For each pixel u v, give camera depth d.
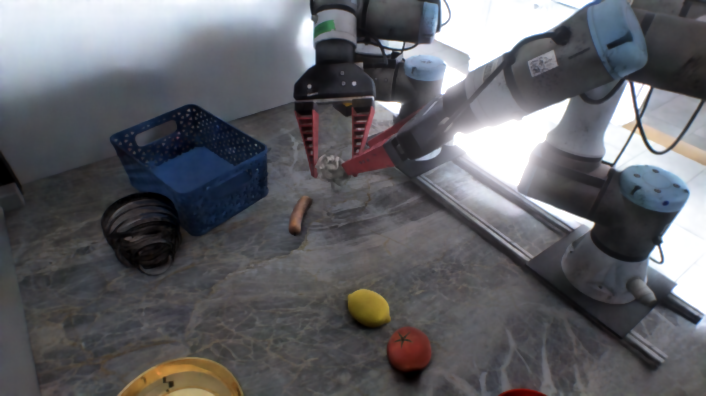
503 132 2.819
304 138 0.633
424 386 0.631
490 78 0.386
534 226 0.889
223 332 0.688
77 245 0.817
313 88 0.622
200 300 0.732
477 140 2.739
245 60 1.094
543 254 0.796
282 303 0.732
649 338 0.701
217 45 1.031
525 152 2.654
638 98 2.812
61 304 0.719
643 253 0.667
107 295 0.734
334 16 0.611
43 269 0.772
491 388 0.632
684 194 0.609
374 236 0.856
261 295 0.743
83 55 0.880
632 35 0.334
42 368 0.636
